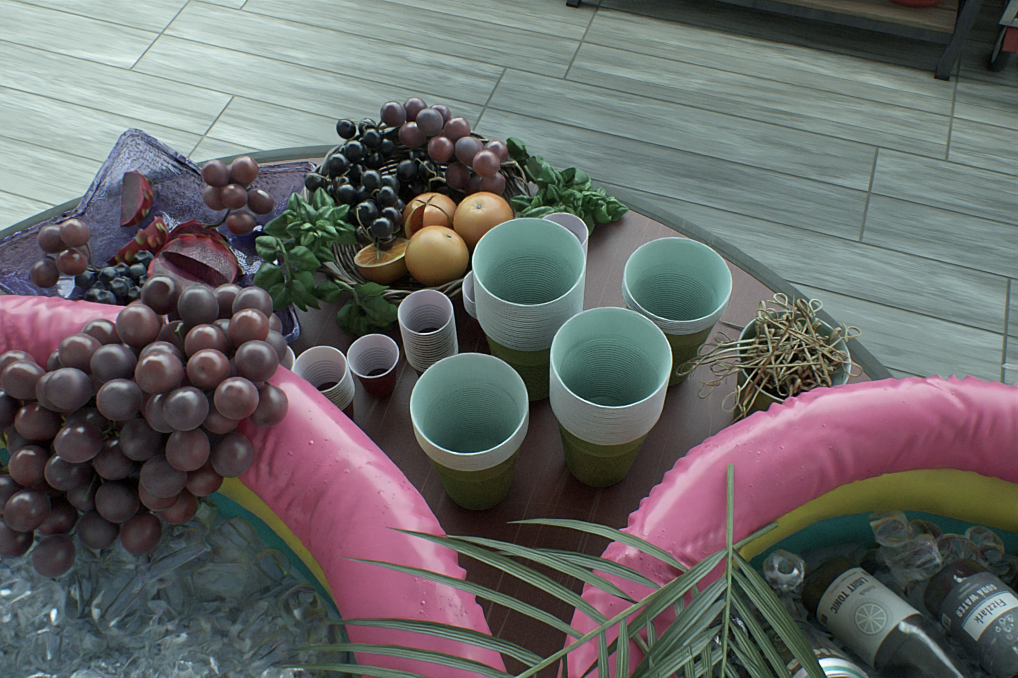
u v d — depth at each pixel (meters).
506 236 0.834
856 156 2.129
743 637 0.601
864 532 0.806
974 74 2.272
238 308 0.683
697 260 0.880
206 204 1.046
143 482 0.643
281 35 2.427
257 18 2.469
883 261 1.957
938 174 2.091
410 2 2.490
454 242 0.954
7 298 0.746
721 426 0.914
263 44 2.408
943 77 2.255
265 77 2.337
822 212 2.038
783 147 2.151
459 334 0.984
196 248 1.002
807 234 2.004
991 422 0.686
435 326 0.906
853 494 0.745
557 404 0.771
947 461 0.700
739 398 0.861
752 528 0.669
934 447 0.690
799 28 2.387
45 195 2.129
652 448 0.902
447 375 0.805
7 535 0.671
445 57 2.360
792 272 1.947
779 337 0.818
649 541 0.642
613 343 0.807
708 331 0.858
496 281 0.863
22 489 0.678
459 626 0.589
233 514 0.825
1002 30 2.214
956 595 0.690
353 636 0.606
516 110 2.245
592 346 0.809
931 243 1.981
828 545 0.817
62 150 2.210
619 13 2.440
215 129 2.236
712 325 0.852
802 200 2.059
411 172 1.025
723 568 0.656
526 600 0.822
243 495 0.746
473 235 0.970
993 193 2.055
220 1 2.514
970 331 1.853
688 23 2.411
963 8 2.131
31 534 0.683
